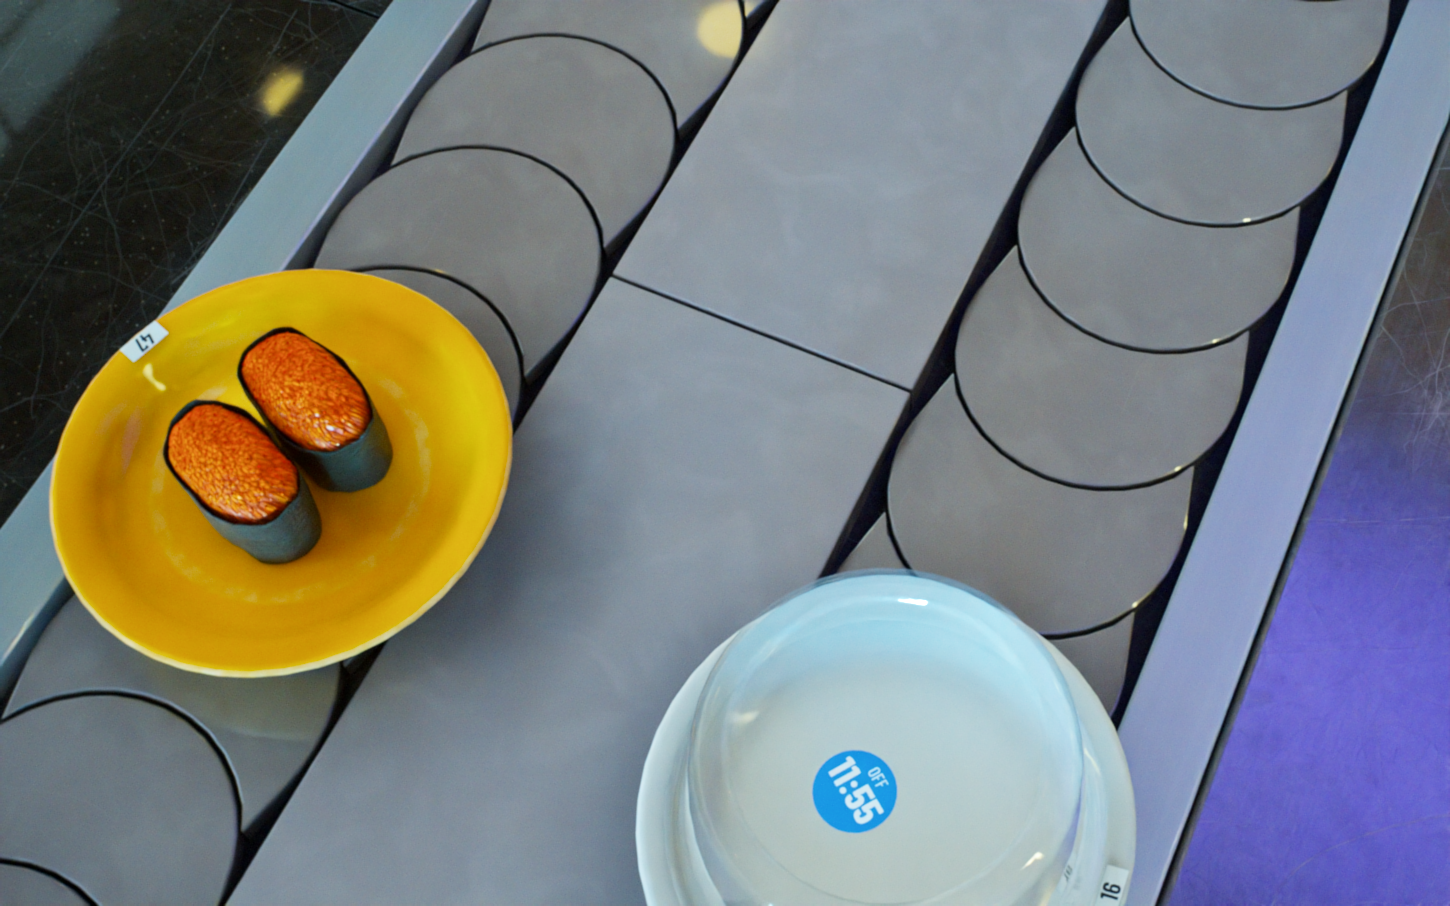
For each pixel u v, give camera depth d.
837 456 0.665
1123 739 0.616
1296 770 0.781
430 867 0.593
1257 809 0.773
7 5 1.185
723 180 0.723
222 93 1.153
